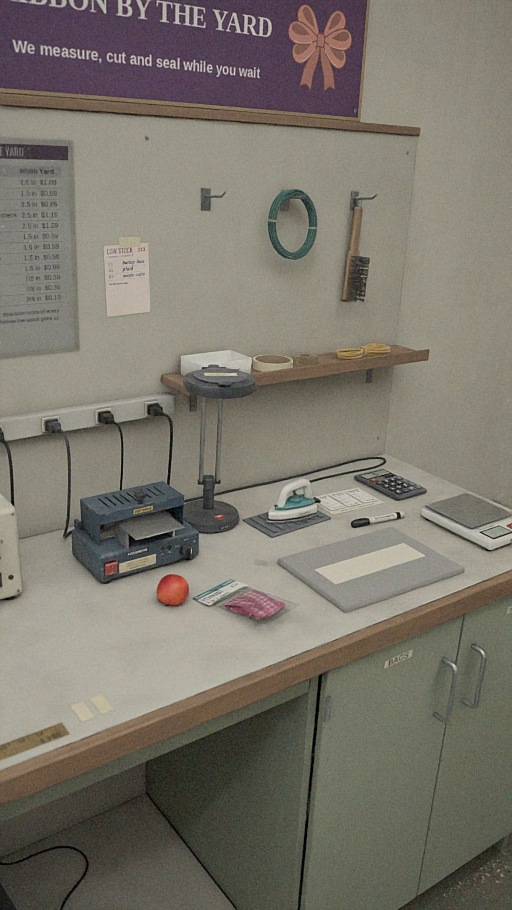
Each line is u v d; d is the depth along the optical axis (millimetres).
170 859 1848
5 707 1116
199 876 1807
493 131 2027
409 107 1841
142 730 1097
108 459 1655
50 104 1354
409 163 1875
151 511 1488
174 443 1739
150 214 1534
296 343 1850
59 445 1579
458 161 1988
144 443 1694
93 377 1575
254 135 1610
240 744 1584
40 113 1355
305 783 1429
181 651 1262
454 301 2145
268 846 1565
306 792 1440
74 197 1437
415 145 1868
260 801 1559
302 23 1591
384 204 1871
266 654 1265
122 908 1720
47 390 1527
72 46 1349
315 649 1283
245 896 1687
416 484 1924
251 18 1523
